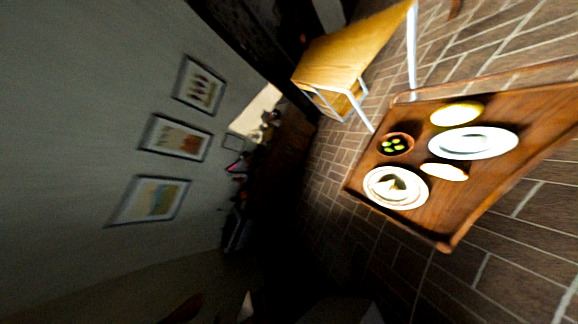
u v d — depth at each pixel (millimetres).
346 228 1561
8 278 1408
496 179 610
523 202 995
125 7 1259
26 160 1243
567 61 594
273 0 5121
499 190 589
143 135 1448
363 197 878
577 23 1138
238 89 1817
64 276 1536
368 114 1766
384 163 849
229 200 2032
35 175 1276
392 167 799
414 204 700
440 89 1372
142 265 1817
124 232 1619
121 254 1675
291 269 1969
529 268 951
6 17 1112
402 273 1198
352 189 943
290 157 2112
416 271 1155
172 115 1517
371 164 900
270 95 2110
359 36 1070
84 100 1257
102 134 1335
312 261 1762
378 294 1271
